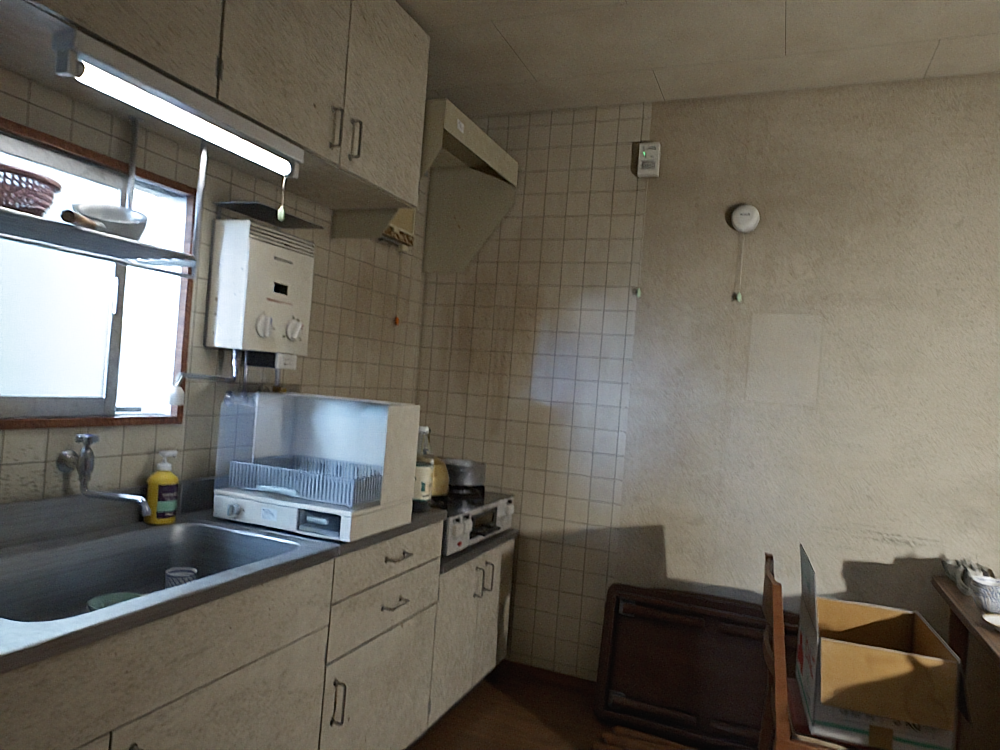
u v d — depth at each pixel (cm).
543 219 303.5
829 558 257.4
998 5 204.0
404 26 226.4
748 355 270.1
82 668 114.8
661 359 282.5
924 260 249.0
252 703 153.4
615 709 266.6
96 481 176.1
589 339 294.1
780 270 266.7
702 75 260.4
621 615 274.1
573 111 299.8
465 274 316.8
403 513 200.9
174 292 198.3
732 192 274.2
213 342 202.7
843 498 256.3
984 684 238.7
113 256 169.8
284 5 174.7
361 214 252.0
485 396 311.3
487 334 311.8
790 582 262.1
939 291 247.0
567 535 295.1
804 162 264.7
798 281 264.2
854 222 257.7
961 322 244.2
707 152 278.2
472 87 286.6
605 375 291.0
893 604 249.3
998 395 239.6
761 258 269.4
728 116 275.7
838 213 259.8
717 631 260.7
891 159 253.9
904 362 250.3
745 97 273.5
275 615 158.3
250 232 199.4
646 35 234.5
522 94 289.6
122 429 181.8
